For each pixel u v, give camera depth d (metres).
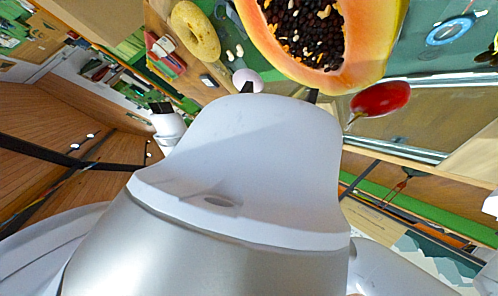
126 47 1.732
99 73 3.902
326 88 0.151
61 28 1.419
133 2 0.860
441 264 0.822
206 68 0.396
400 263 0.142
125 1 0.837
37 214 1.442
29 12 2.032
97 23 0.826
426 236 0.896
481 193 1.258
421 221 2.151
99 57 3.783
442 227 1.931
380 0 0.073
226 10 0.177
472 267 0.768
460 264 0.791
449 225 1.899
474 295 0.720
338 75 0.128
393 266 0.139
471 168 0.185
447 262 0.816
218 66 0.332
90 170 2.400
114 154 3.249
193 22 0.206
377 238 1.018
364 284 0.144
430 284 0.120
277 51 0.142
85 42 1.555
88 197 1.872
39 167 1.888
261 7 0.114
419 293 0.116
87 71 3.743
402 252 0.922
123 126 4.965
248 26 0.134
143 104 3.769
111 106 4.484
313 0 0.101
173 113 0.218
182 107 5.249
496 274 0.104
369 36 0.090
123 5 0.843
